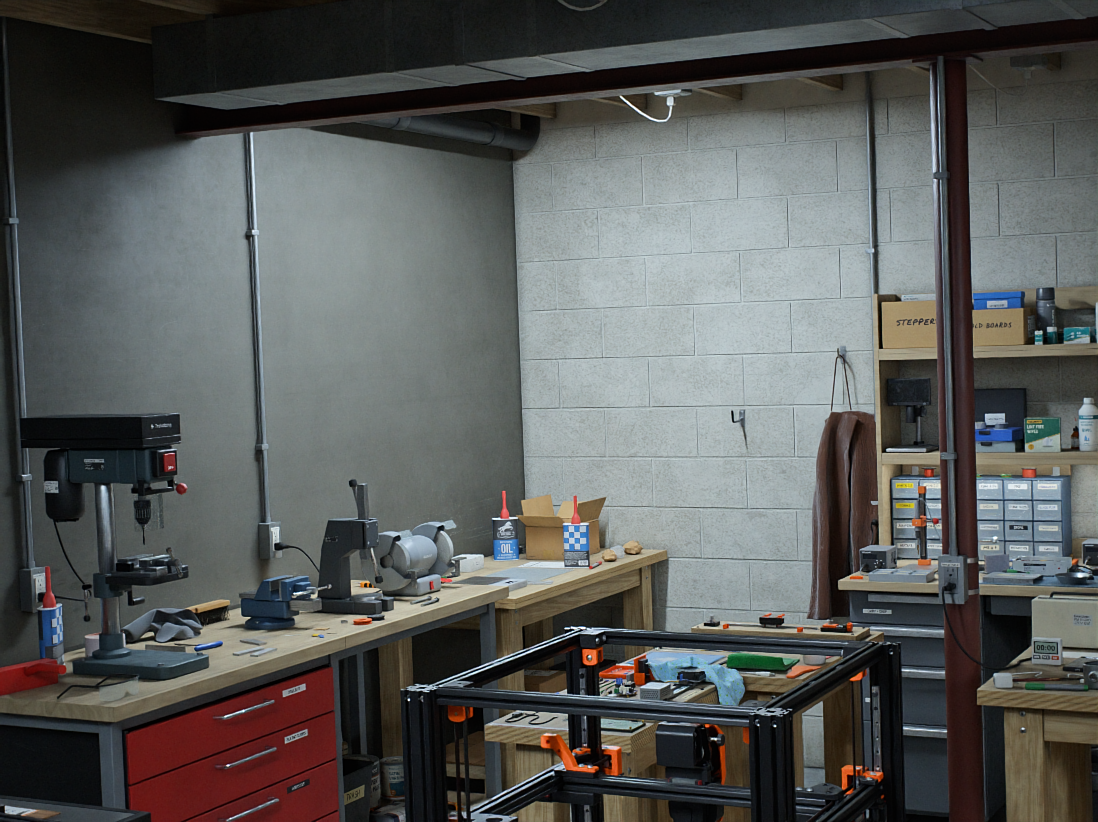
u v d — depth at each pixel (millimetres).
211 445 5711
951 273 4523
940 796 6145
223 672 4710
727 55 4433
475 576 6497
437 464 6958
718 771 2496
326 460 6283
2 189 4907
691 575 7279
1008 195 6614
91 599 5207
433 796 2243
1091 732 4193
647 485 7343
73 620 5139
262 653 4942
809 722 7088
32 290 5006
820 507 6886
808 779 6923
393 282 6686
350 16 4555
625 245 7322
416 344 6828
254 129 5516
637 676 4392
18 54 4967
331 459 6311
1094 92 6455
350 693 6327
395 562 5856
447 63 4436
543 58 4361
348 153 6426
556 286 7479
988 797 6095
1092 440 6340
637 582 7182
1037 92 6545
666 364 7272
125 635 5251
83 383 5186
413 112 5234
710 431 7204
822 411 6987
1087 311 6512
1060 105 6511
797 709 2131
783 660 4639
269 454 5986
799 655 4759
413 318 6810
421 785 2245
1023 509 6474
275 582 5389
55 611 4839
